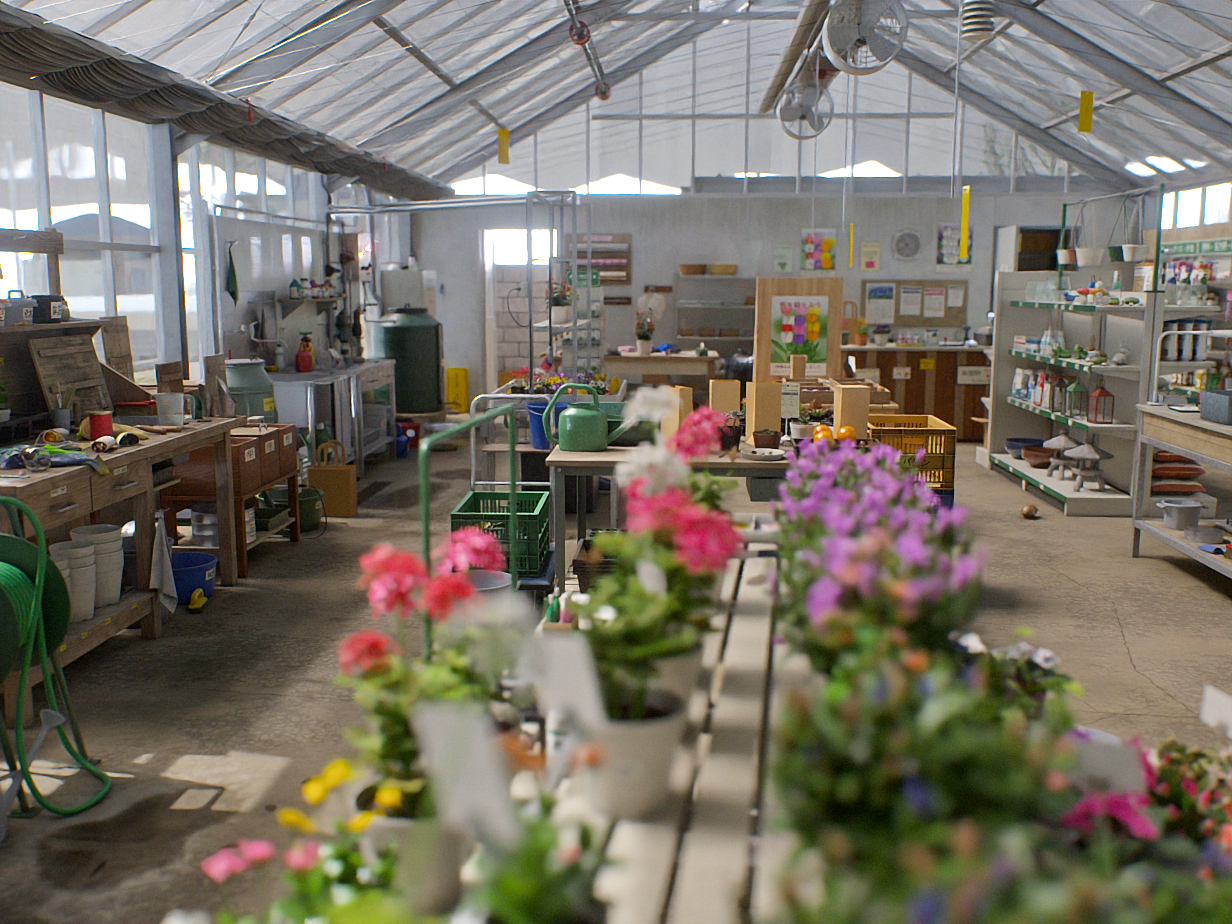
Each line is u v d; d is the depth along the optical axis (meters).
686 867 1.353
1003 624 4.914
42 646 3.363
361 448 8.414
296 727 3.768
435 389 10.761
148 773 3.415
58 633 3.385
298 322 8.751
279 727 3.767
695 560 1.420
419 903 1.641
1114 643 4.659
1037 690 2.408
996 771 1.002
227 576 5.495
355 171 9.397
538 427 6.751
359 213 9.220
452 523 4.873
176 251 6.810
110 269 6.182
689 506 1.478
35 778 3.379
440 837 1.622
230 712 3.896
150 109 5.762
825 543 1.615
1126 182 12.113
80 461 3.982
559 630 2.935
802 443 2.629
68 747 3.408
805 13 7.530
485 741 0.790
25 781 3.110
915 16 9.200
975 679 1.155
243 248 7.631
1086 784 1.430
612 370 10.506
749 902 2.494
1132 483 7.136
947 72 11.992
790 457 2.573
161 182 6.661
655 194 12.470
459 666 1.879
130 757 3.528
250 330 7.540
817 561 1.548
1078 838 1.738
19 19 4.192
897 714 1.019
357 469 8.347
